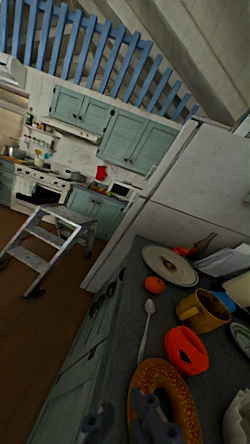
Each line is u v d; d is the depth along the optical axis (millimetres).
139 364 205
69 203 1683
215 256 480
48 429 337
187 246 734
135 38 1599
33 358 634
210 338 291
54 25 2700
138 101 1852
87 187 1537
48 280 1042
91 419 113
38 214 932
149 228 720
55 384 502
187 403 167
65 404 334
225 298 374
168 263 535
